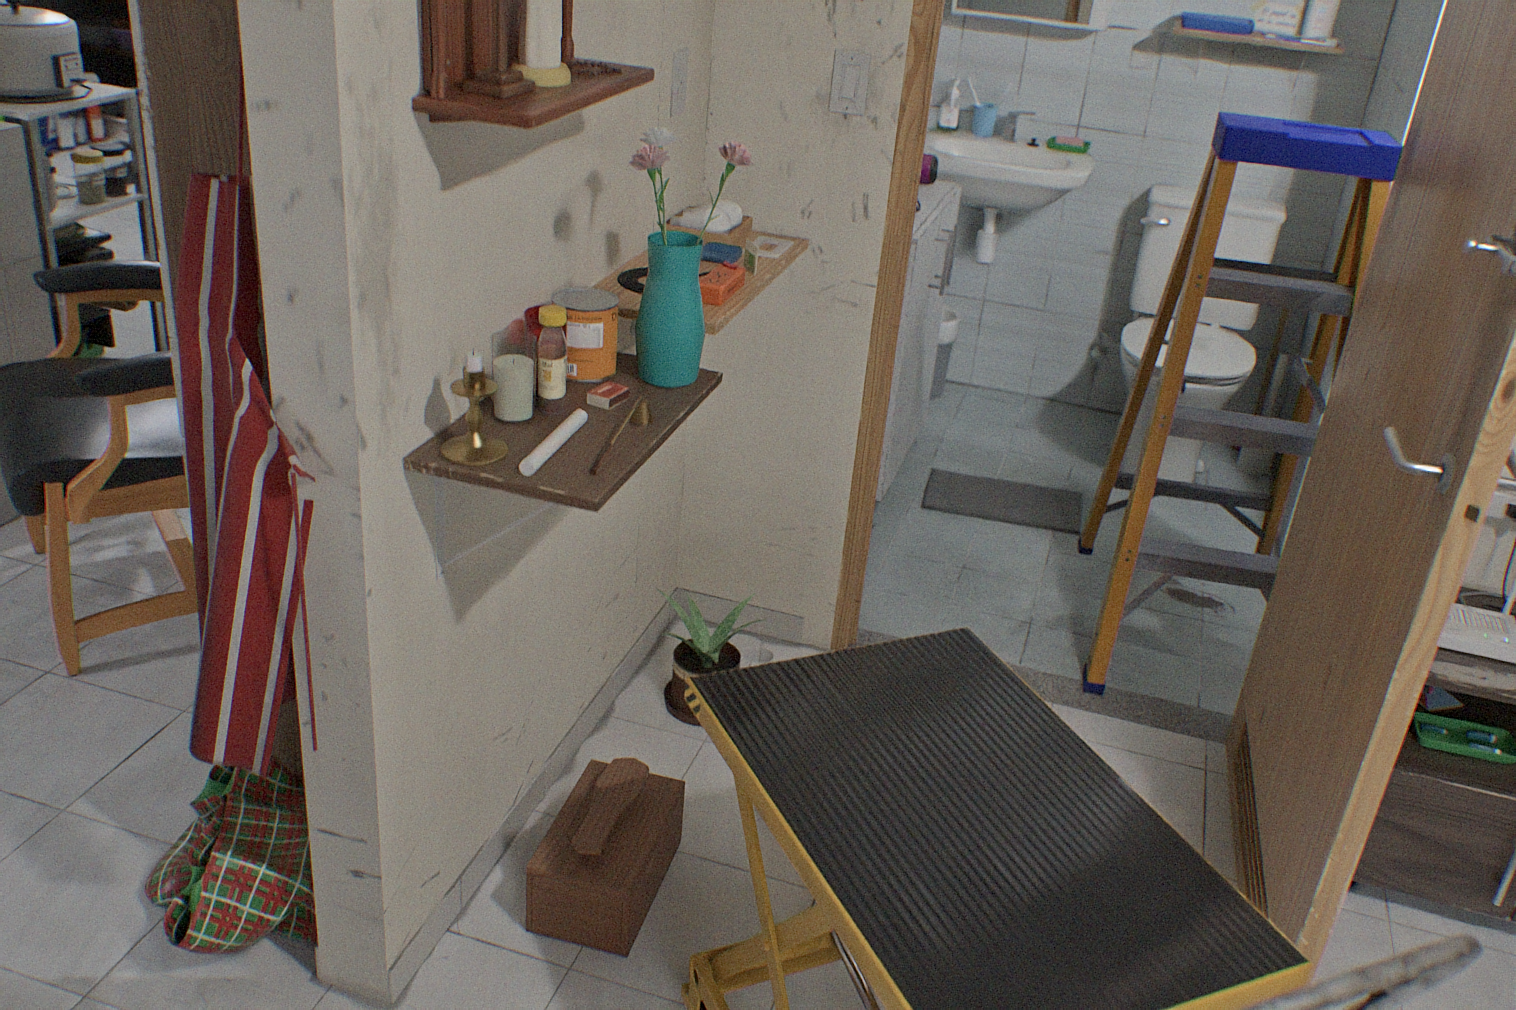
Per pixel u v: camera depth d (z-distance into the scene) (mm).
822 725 1796
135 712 2718
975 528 3727
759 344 2864
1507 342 1605
